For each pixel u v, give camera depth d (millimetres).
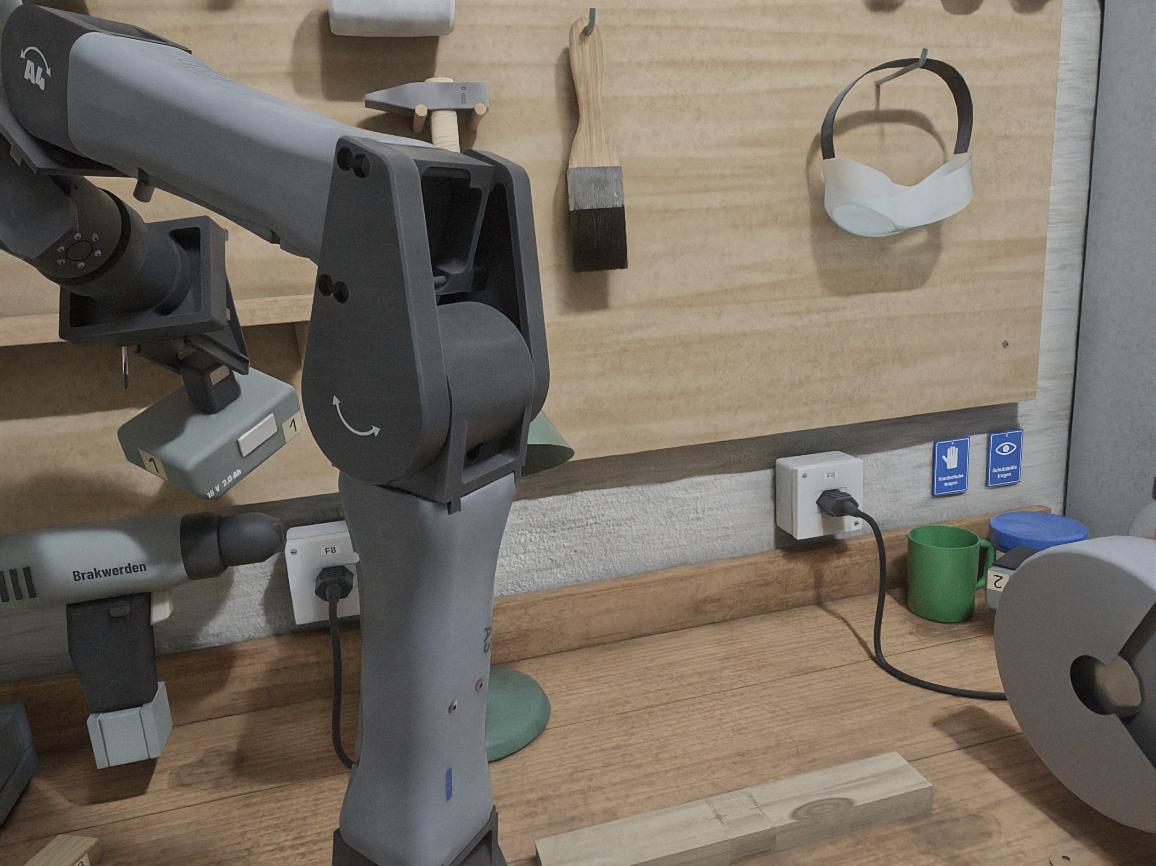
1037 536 897
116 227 451
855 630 900
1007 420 1022
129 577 622
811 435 949
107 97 350
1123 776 534
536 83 749
